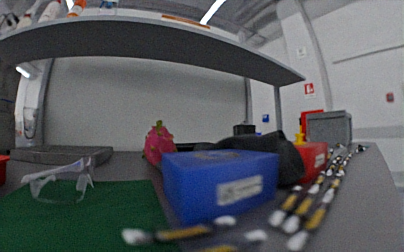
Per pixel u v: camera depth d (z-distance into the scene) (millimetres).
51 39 256
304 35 1809
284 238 72
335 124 438
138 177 229
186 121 760
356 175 138
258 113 3544
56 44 296
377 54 903
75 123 494
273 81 911
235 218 112
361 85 1302
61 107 456
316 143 214
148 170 282
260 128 3478
